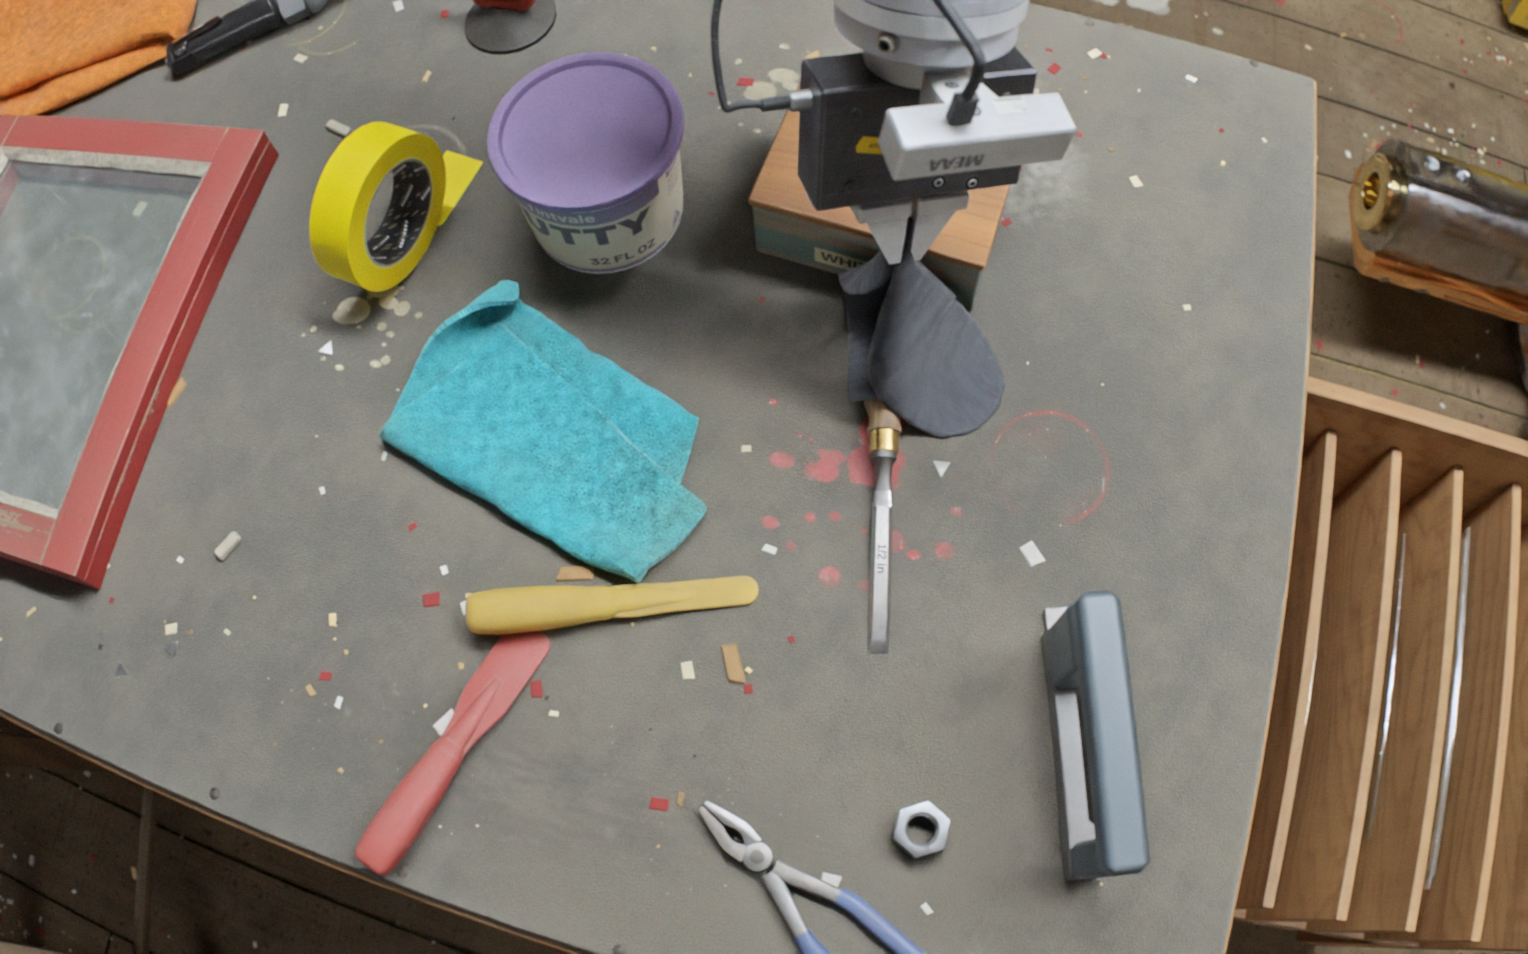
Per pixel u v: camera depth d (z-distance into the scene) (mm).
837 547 731
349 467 763
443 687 705
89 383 797
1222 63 869
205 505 756
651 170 718
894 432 735
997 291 794
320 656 714
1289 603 1077
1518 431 1665
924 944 639
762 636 711
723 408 768
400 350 794
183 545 746
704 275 806
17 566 744
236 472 765
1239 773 667
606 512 734
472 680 699
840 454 753
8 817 1513
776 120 855
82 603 732
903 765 679
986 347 770
